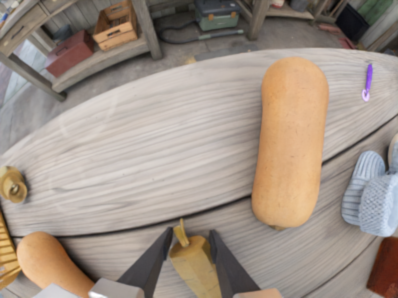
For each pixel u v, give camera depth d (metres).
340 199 0.122
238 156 0.133
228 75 0.149
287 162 0.087
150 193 0.127
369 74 0.148
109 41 0.856
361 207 0.088
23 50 1.371
